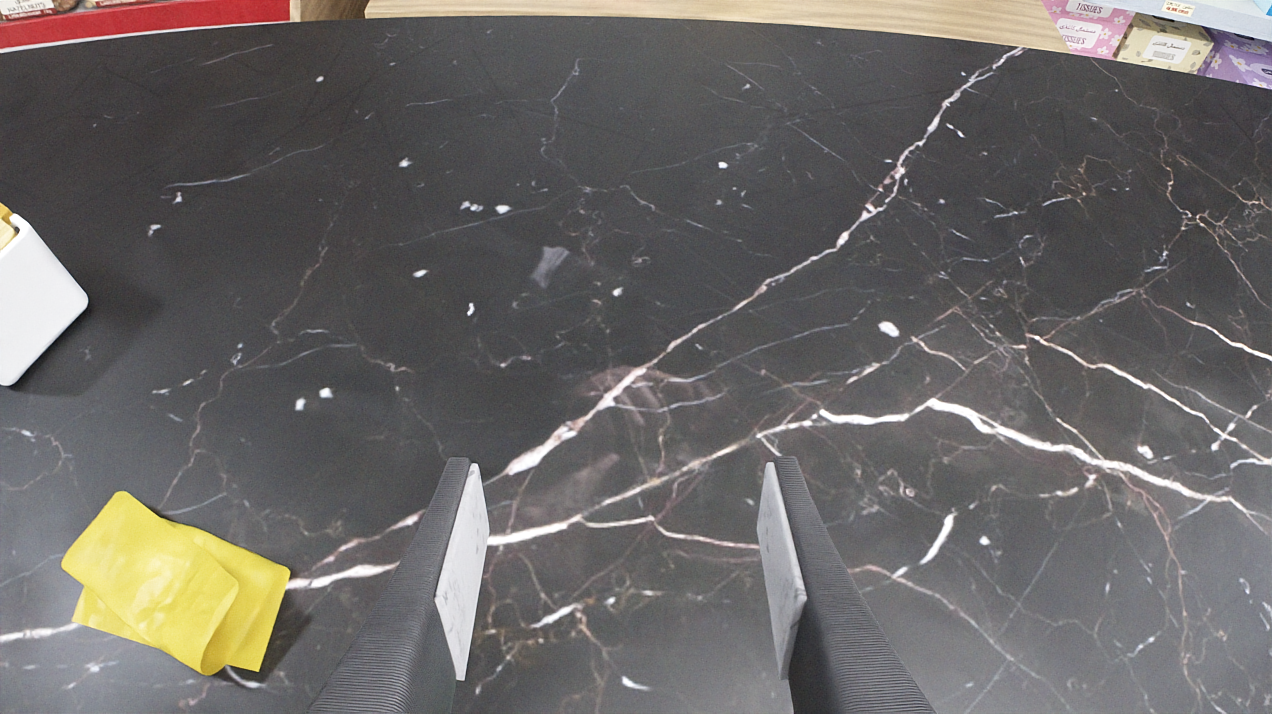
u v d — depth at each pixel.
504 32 0.825
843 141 0.738
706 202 0.685
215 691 0.443
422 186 0.688
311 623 0.471
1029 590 0.494
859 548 0.511
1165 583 0.495
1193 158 0.761
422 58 0.797
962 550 0.510
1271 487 0.537
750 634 0.478
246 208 0.671
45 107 0.762
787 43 0.828
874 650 0.080
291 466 0.532
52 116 0.752
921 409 0.572
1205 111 0.815
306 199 0.677
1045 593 0.493
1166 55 1.241
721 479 0.537
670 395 0.574
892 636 0.477
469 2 0.968
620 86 0.774
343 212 0.669
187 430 0.544
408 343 0.593
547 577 0.495
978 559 0.507
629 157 0.714
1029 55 0.846
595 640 0.474
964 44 0.848
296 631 0.468
